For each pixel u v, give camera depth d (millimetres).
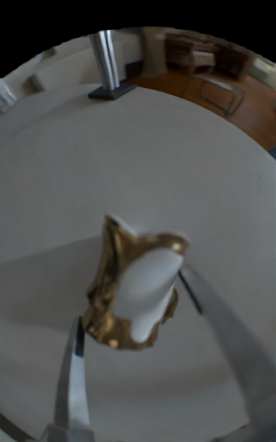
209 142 127
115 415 145
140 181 129
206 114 123
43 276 133
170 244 73
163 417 146
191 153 128
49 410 148
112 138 126
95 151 127
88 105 121
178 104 122
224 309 56
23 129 119
